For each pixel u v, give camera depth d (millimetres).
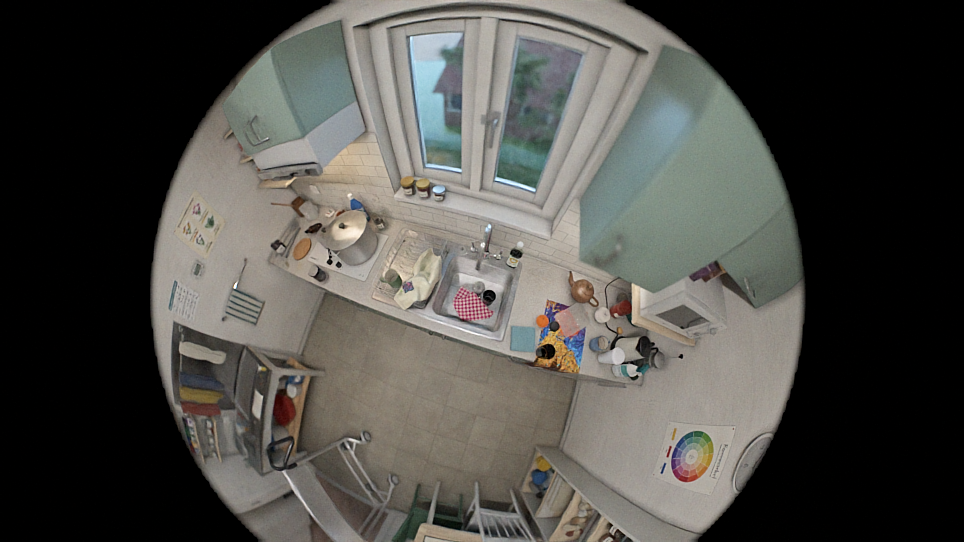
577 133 525
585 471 1040
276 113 237
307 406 1509
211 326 568
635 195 335
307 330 1746
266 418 838
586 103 422
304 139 375
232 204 581
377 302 1051
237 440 583
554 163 709
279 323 1333
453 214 1057
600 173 536
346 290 1060
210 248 491
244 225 752
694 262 371
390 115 613
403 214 1171
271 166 486
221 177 390
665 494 365
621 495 624
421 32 265
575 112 471
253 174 657
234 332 808
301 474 622
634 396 998
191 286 359
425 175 977
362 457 1413
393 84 467
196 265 382
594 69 292
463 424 1633
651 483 499
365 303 1044
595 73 304
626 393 1086
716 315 434
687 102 106
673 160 203
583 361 1011
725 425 280
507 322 1058
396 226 1226
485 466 1496
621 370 914
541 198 916
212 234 481
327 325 1833
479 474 1462
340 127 478
